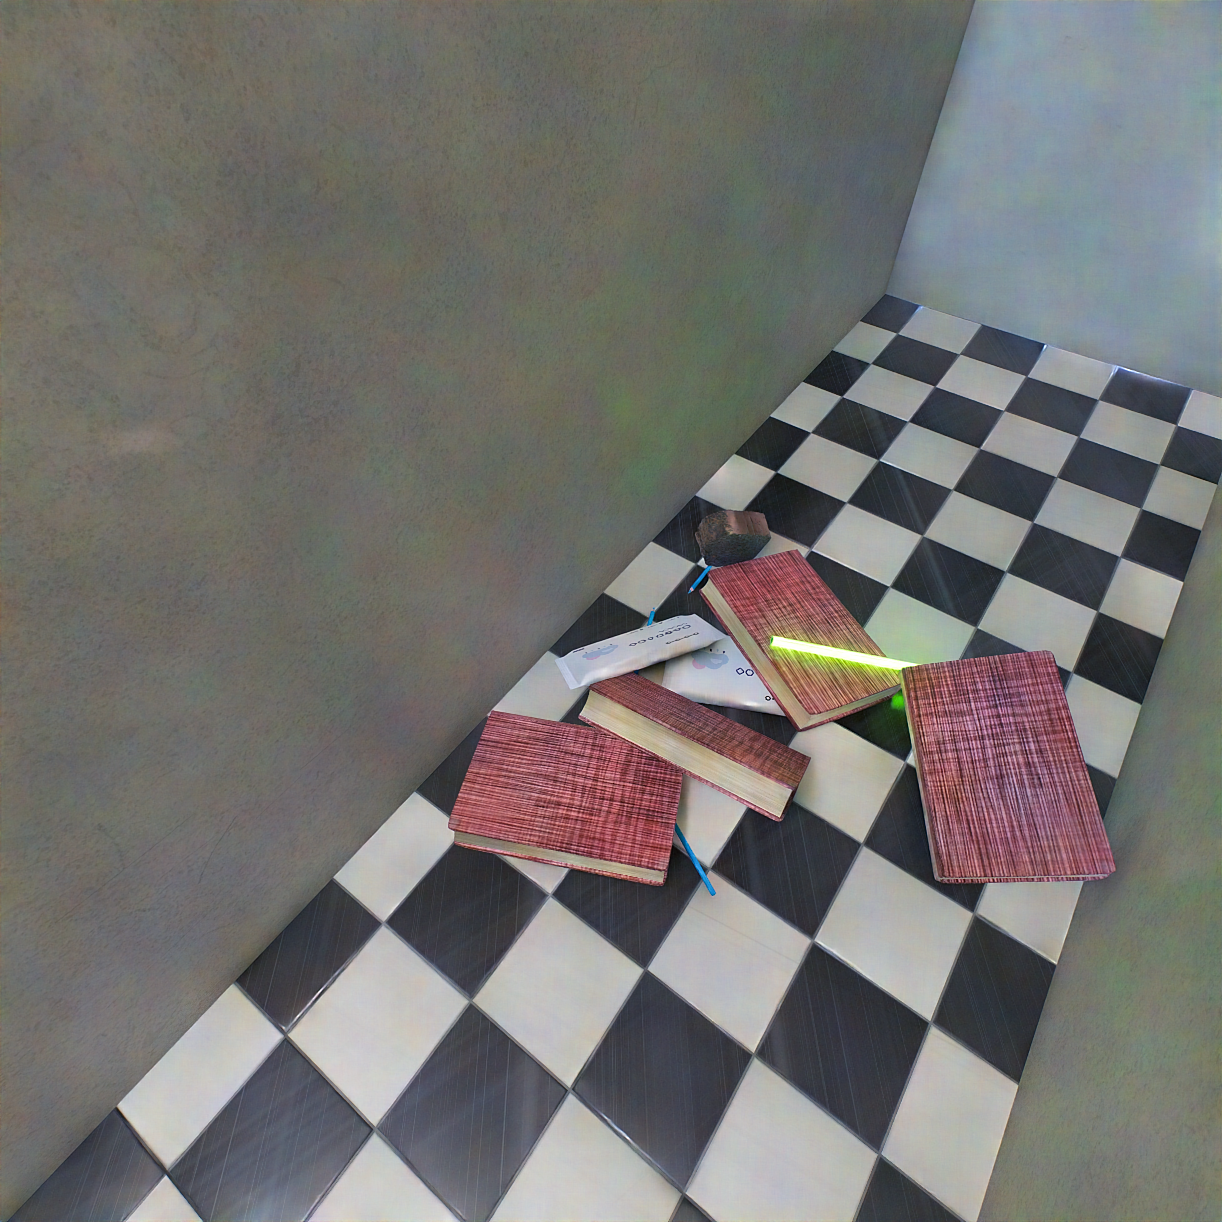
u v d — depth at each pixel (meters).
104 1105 0.553
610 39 0.471
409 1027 0.594
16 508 0.315
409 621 0.581
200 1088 0.571
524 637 0.757
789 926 0.639
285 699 0.505
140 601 0.382
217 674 0.446
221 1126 0.556
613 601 0.863
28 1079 0.478
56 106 0.267
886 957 0.624
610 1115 0.558
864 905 0.650
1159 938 0.486
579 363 0.609
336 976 0.619
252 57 0.310
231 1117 0.559
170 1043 0.583
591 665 0.745
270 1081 0.573
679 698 0.739
